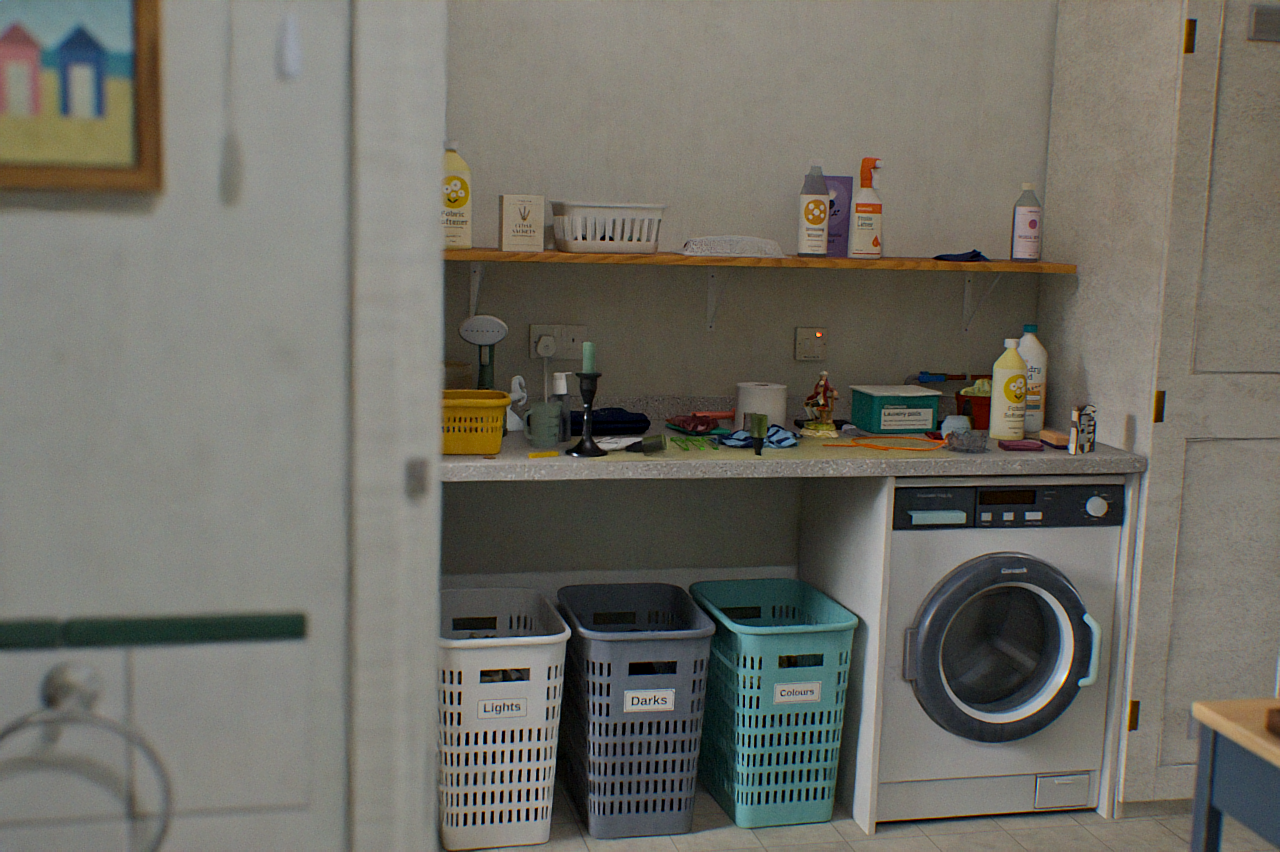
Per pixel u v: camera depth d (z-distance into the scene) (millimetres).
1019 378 3664
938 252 3970
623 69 3713
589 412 3282
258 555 1288
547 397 3777
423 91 1250
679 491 3910
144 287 1234
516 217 3487
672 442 3490
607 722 3386
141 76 1188
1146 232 3509
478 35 3623
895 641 3488
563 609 3645
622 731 3533
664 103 3748
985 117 3942
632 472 3228
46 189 1206
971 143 3945
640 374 3840
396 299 1264
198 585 1280
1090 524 3549
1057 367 3920
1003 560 3478
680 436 3593
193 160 1227
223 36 1218
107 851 1289
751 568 3987
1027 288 4043
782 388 3667
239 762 1303
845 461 3334
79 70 1185
